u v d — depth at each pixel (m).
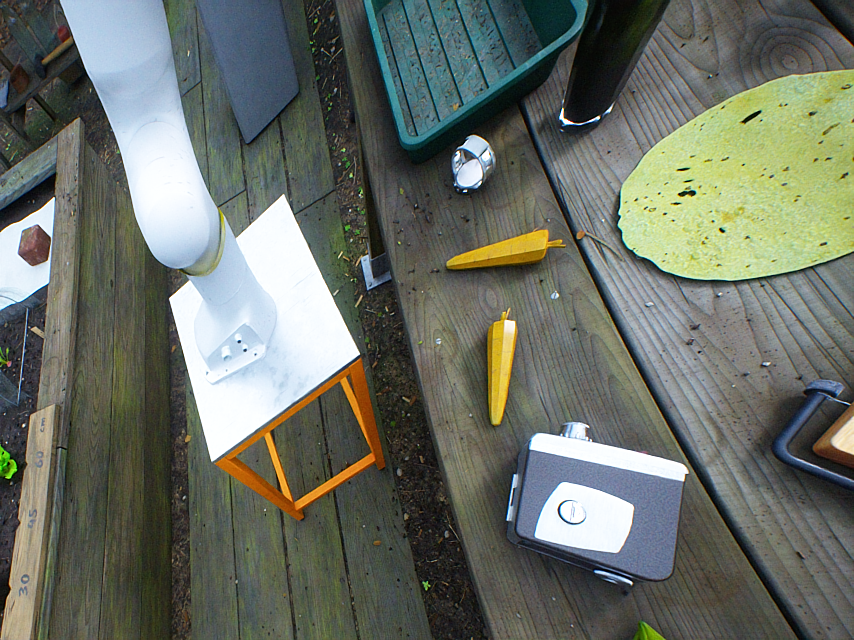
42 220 1.713
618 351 0.498
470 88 0.678
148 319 1.845
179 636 1.524
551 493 0.440
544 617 0.459
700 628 0.417
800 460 0.413
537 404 0.515
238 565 1.491
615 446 0.474
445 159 0.668
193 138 2.346
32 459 1.183
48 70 2.653
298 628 1.329
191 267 0.618
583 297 0.528
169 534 1.649
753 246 0.476
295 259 0.848
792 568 0.408
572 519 0.424
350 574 1.303
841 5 0.514
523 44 0.661
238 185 2.073
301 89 2.038
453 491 0.527
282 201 0.910
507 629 0.468
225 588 1.491
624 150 0.558
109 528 1.325
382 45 0.722
